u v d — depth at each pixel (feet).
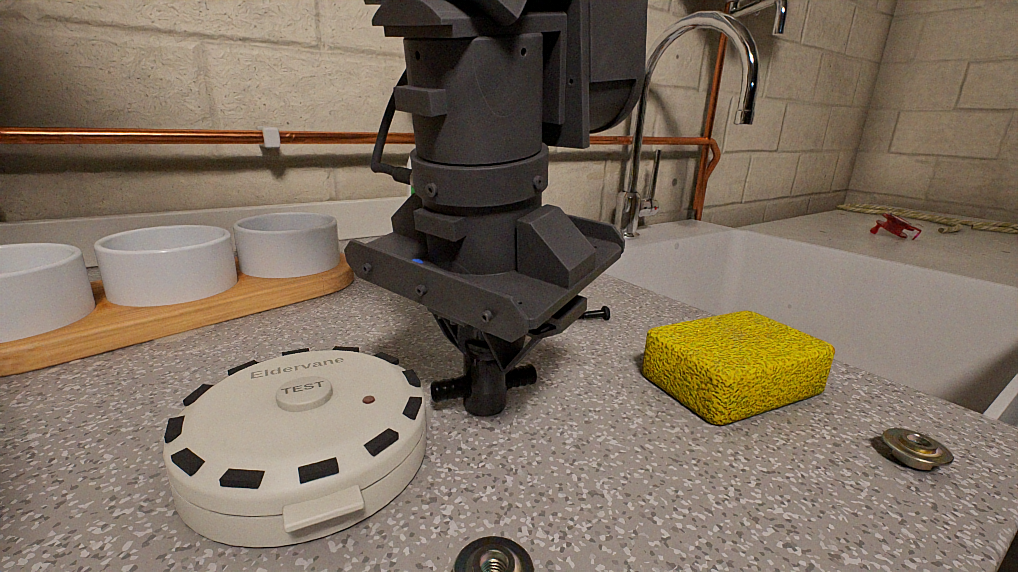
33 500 0.661
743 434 0.863
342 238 2.055
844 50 4.205
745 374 0.857
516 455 0.787
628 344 1.195
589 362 1.099
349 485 0.613
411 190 1.793
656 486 0.731
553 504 0.689
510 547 0.577
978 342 2.329
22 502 0.657
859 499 0.721
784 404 0.943
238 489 0.576
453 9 0.542
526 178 0.658
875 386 1.044
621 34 0.712
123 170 1.612
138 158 1.626
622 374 1.052
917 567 0.612
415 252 0.790
